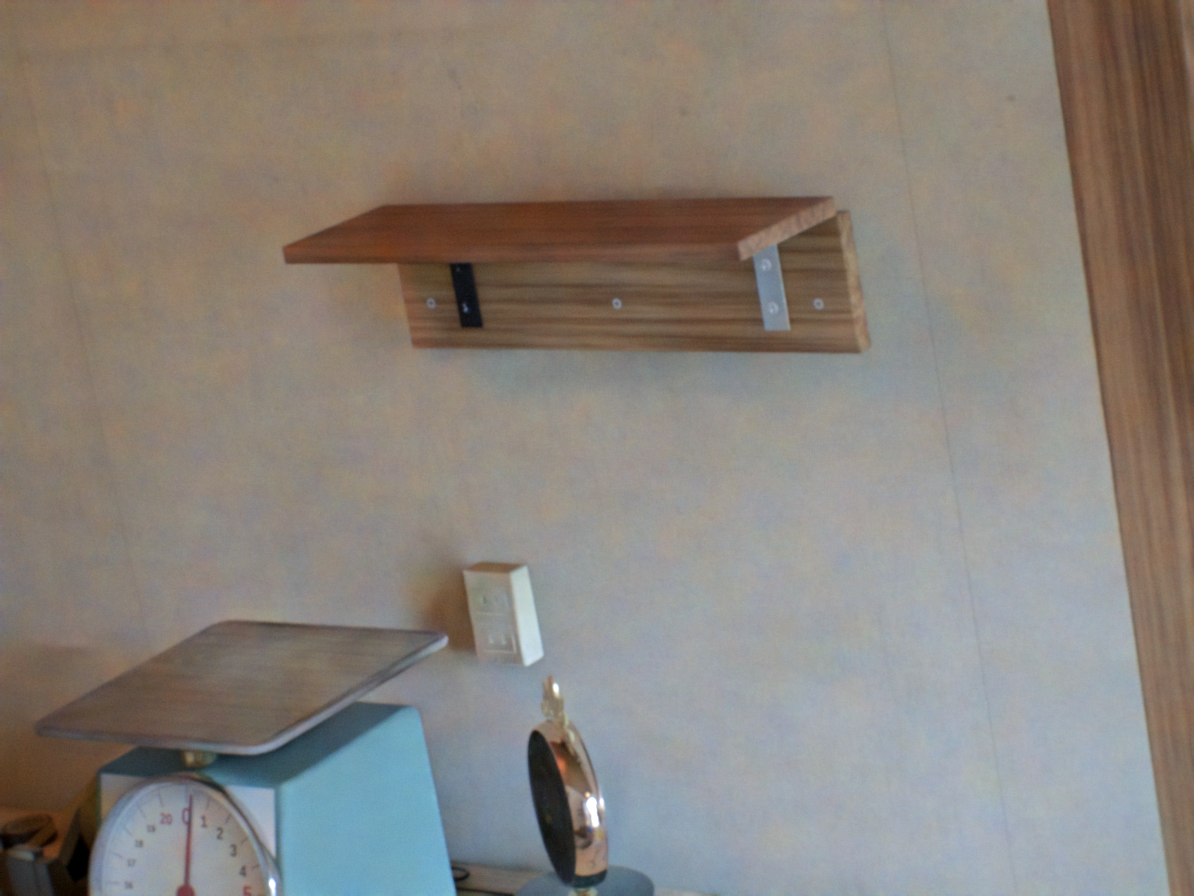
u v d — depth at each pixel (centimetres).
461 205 289.0
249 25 300.2
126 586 332.1
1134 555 264.8
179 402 319.9
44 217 322.5
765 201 270.1
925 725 281.6
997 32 257.3
